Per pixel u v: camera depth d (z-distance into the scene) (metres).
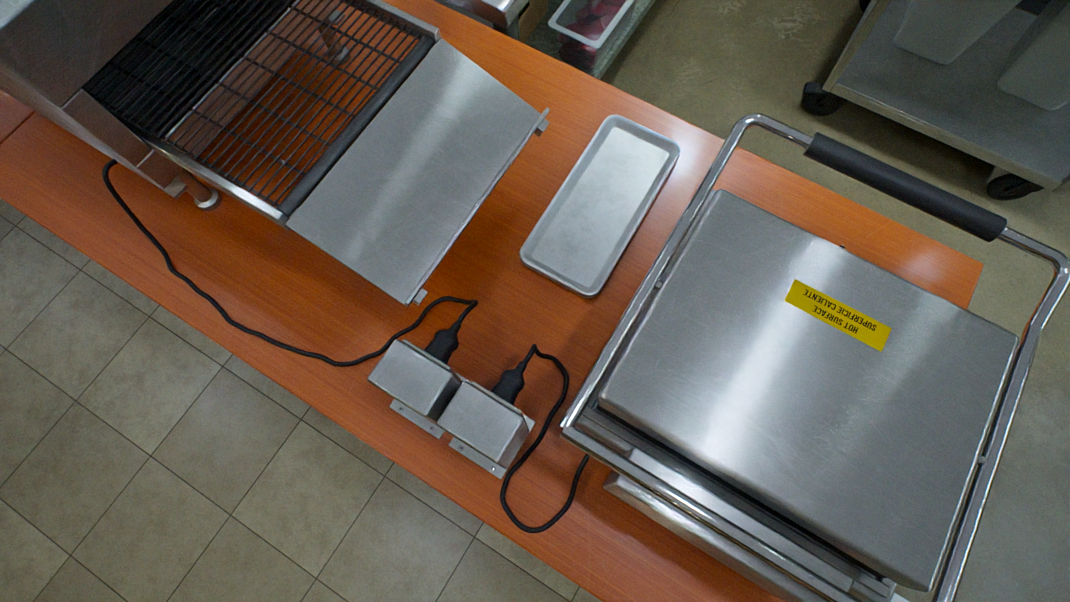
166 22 0.817
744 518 0.571
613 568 0.729
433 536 1.577
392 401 0.801
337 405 0.803
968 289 0.849
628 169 0.916
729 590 0.719
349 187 0.723
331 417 0.798
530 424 0.788
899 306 0.624
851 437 0.578
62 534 1.590
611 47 1.841
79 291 1.833
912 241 0.876
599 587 0.722
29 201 0.919
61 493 1.627
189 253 0.884
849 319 0.619
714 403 0.591
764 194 0.906
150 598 1.534
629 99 0.970
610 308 0.846
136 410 1.703
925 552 0.542
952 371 0.599
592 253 0.867
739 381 0.598
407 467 0.774
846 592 0.536
